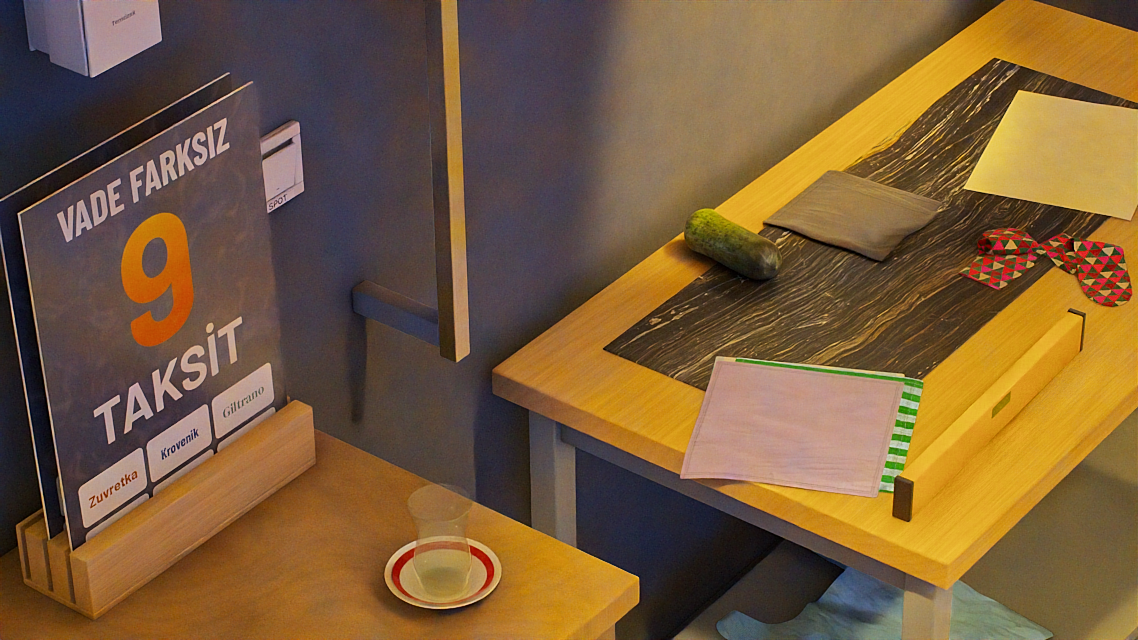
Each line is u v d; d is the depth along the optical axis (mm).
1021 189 3704
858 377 3345
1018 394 3274
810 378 3345
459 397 3401
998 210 3662
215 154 2721
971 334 3424
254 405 2881
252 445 2858
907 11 3996
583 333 3441
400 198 3176
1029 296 3498
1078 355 3390
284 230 3028
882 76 3999
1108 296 3491
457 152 2975
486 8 3191
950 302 3483
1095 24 4092
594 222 3516
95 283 2640
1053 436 3254
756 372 3356
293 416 2899
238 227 2779
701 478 3238
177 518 2794
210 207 2738
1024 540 3982
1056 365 3345
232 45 2864
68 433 2671
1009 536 3990
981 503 3150
